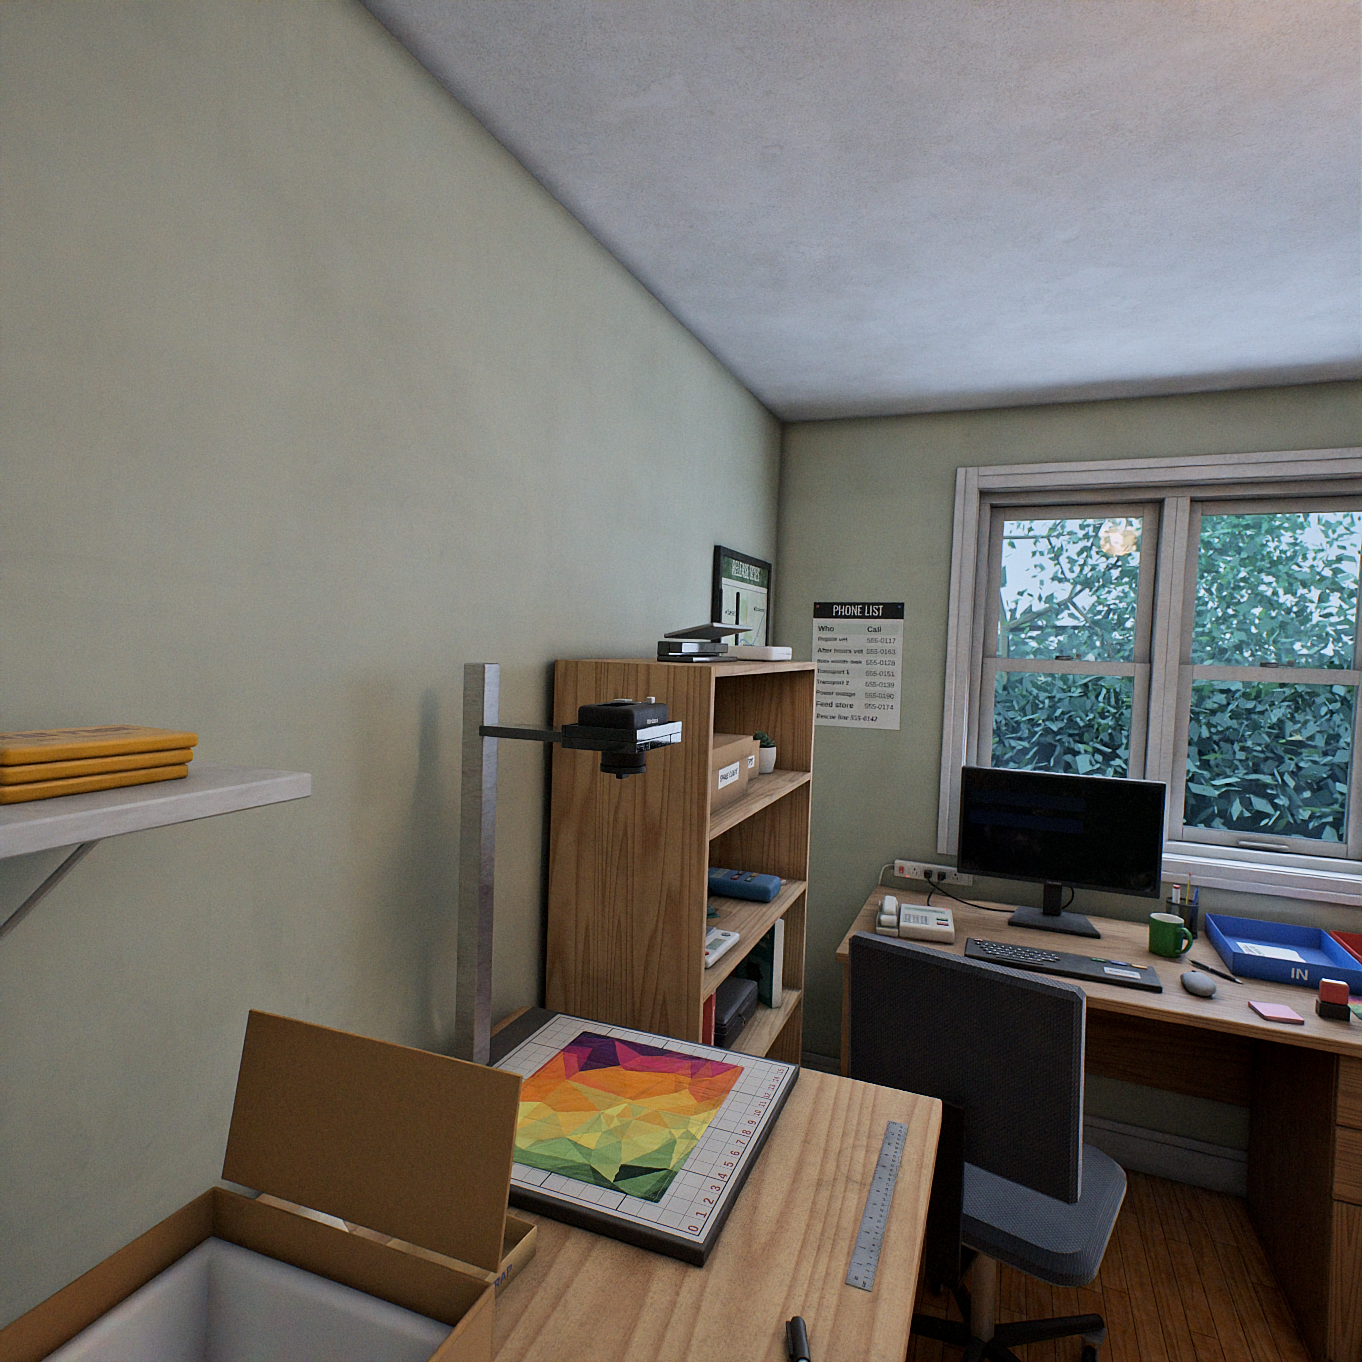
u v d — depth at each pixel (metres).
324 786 1.057
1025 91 1.177
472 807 1.193
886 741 2.829
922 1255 2.194
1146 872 2.420
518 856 1.483
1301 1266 2.026
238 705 0.935
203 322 0.877
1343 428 2.354
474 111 1.258
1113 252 1.630
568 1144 1.050
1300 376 2.315
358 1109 0.649
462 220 1.255
